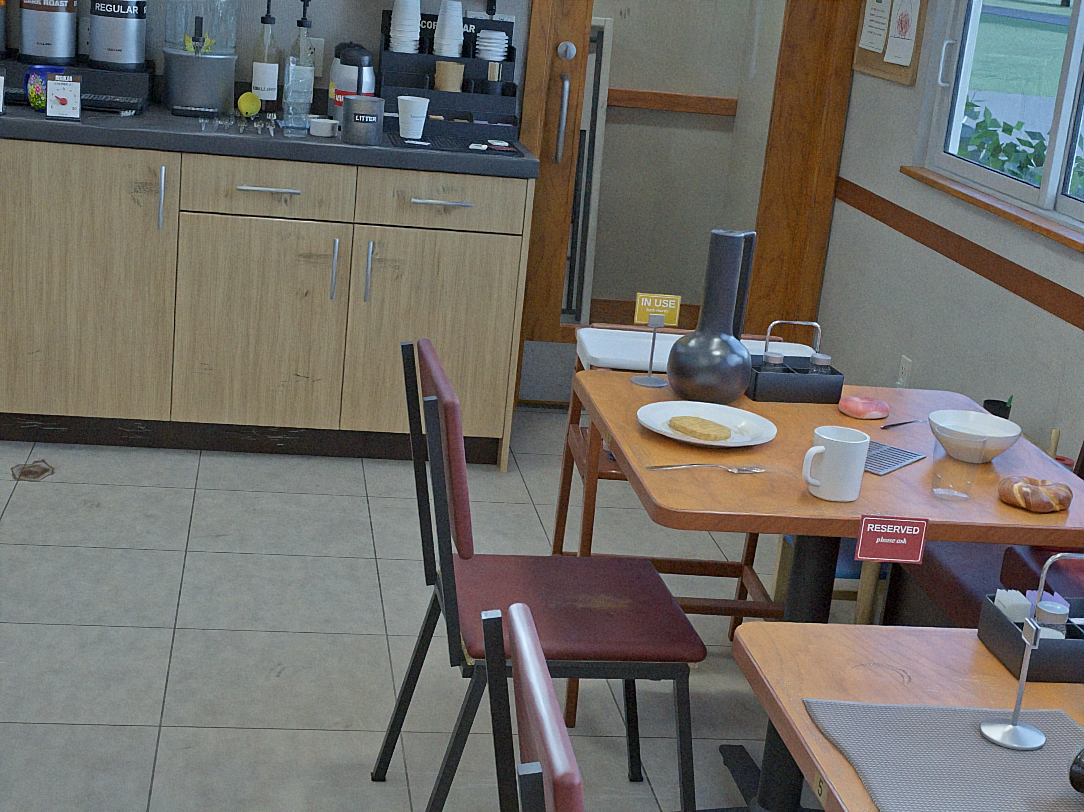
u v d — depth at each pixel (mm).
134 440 4803
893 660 1965
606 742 3337
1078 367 3802
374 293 4710
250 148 4529
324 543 4228
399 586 4006
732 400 2972
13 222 4517
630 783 3186
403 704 3063
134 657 3497
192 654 3538
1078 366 3802
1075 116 4072
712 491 2506
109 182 4523
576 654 2656
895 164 4978
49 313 4599
